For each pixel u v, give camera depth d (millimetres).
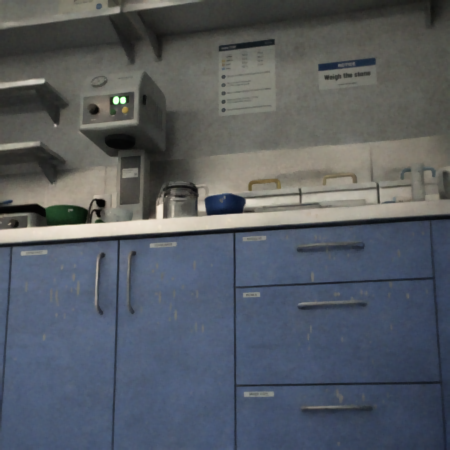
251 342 2023
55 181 2994
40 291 2211
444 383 1880
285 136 2806
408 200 2305
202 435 1998
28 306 2210
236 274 2076
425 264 1957
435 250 1959
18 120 3110
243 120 2862
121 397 2077
